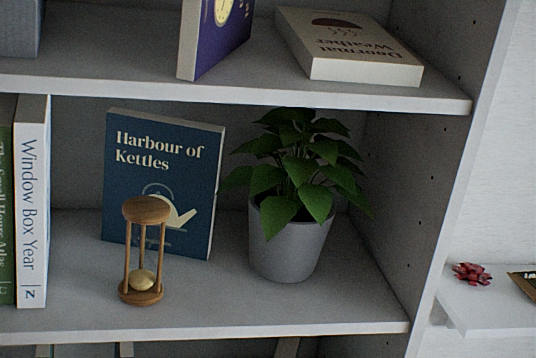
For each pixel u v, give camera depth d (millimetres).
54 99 974
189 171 925
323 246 1056
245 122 1050
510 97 1165
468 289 1239
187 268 960
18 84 676
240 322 875
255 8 973
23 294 833
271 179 876
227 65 779
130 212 824
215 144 904
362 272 1009
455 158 826
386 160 1012
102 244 982
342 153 900
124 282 870
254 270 976
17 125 738
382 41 858
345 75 780
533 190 1266
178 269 955
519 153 1222
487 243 1301
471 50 798
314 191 883
